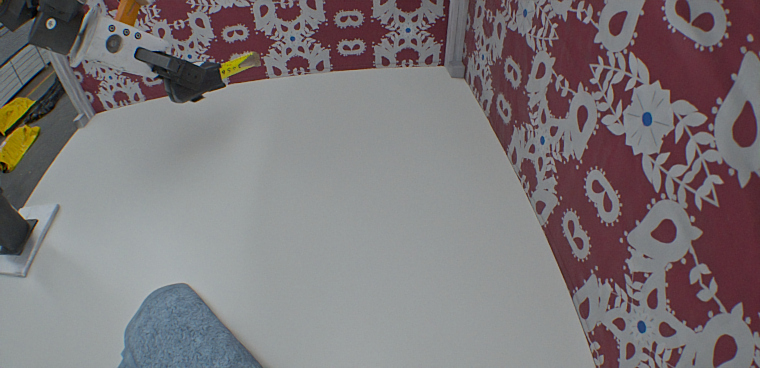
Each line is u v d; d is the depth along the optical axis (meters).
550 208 0.348
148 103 0.606
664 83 0.166
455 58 0.622
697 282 0.149
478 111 0.537
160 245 0.353
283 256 0.348
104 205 0.399
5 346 0.219
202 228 0.373
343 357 0.274
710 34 0.118
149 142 0.503
